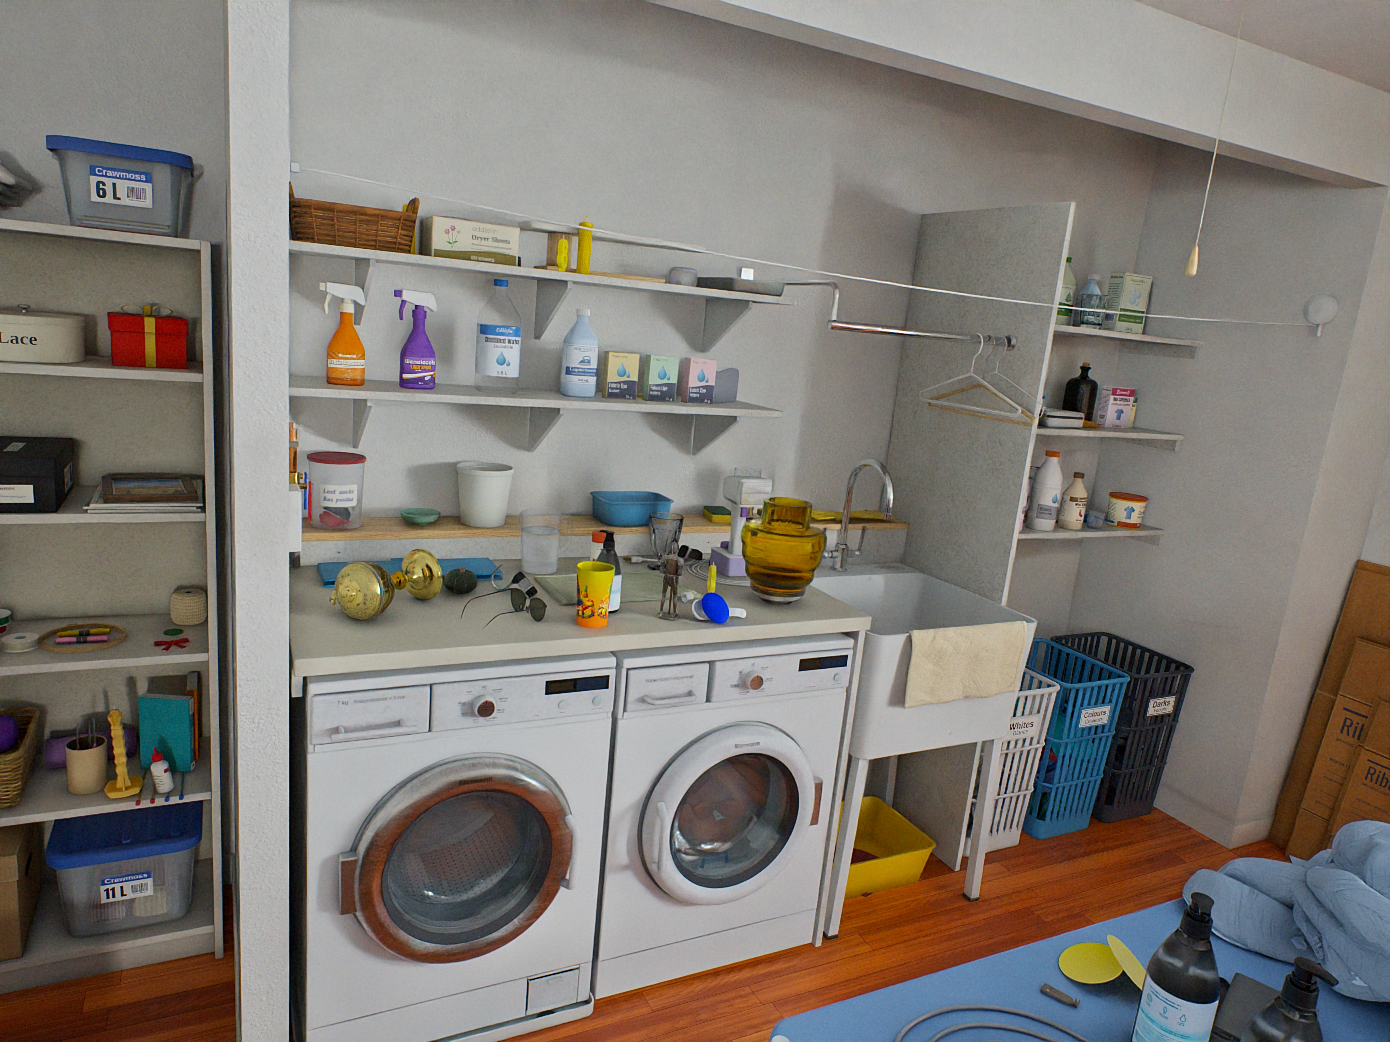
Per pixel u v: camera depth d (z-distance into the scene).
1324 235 2.810
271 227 1.427
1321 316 2.787
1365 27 2.104
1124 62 2.109
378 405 2.324
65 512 1.836
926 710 2.373
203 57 1.994
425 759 1.800
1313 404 2.846
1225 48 2.239
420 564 1.980
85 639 1.985
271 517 1.525
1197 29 2.184
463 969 1.950
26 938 2.031
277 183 1.417
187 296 2.076
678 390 2.685
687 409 2.389
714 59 2.501
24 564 2.058
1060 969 1.053
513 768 1.852
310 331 2.214
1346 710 2.961
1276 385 2.944
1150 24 2.117
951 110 2.878
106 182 1.752
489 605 2.022
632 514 2.536
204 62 1.997
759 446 2.853
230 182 1.405
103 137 1.950
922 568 2.928
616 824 2.037
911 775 2.989
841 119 2.715
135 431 2.093
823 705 2.225
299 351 2.214
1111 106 2.122
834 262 2.818
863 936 2.470
